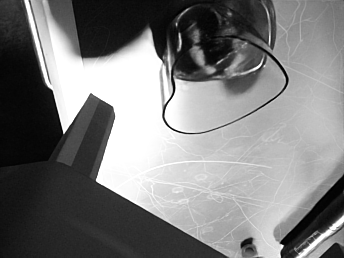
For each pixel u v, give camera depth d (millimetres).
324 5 279
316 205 471
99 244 65
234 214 451
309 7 278
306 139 380
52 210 65
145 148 347
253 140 367
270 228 489
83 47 267
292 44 298
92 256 63
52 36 257
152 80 297
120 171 362
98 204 71
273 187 427
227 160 380
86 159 102
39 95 1522
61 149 100
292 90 331
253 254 497
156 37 272
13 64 1409
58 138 1694
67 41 262
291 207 463
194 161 372
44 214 64
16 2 1258
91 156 105
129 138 335
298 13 280
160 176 378
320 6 279
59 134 1680
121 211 73
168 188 394
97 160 106
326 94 342
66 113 305
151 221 75
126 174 367
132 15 257
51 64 274
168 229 76
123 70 286
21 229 60
